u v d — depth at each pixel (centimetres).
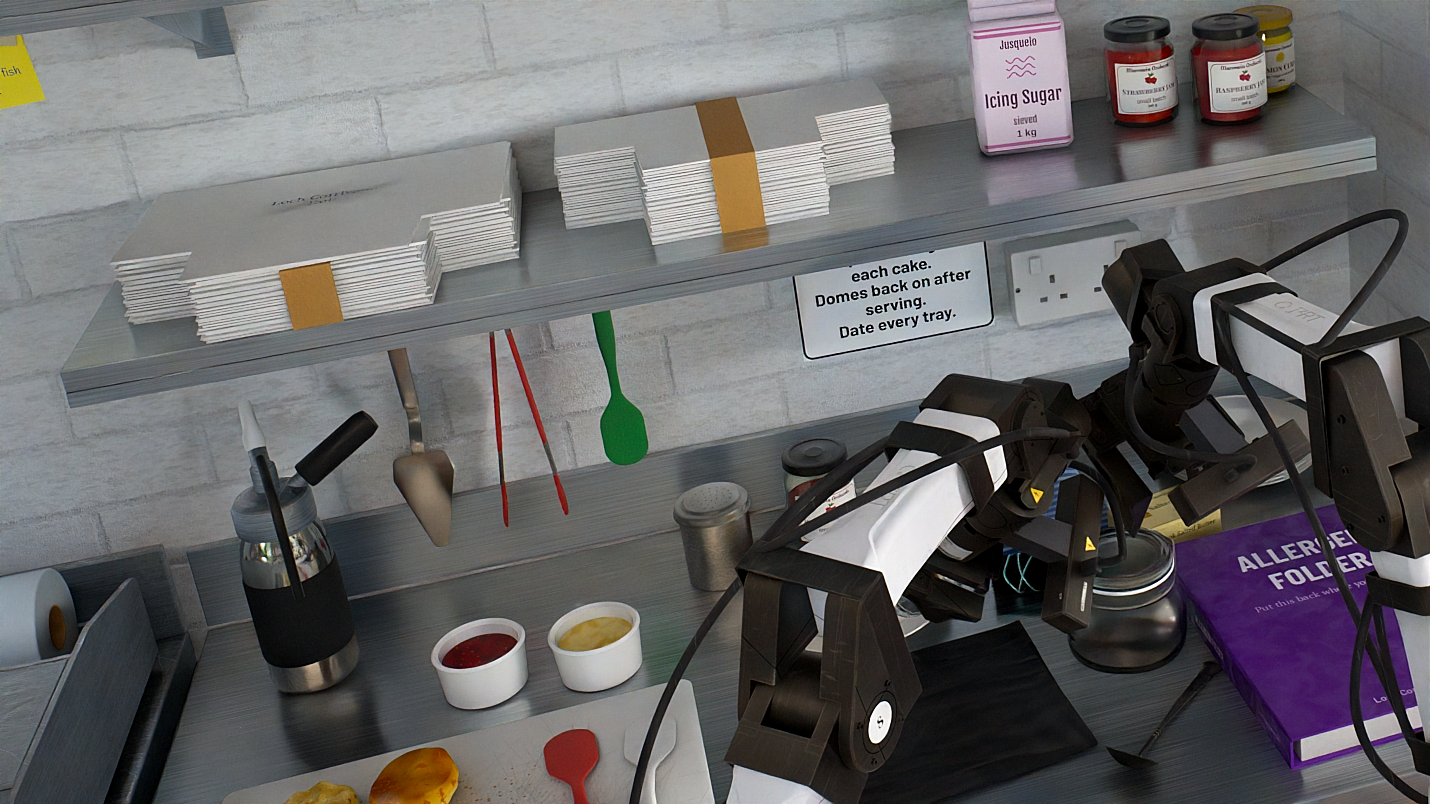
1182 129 177.3
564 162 163.6
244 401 165.6
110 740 157.4
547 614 177.2
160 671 173.5
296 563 163.3
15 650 157.5
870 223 160.2
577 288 153.8
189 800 154.5
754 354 188.4
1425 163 179.9
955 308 192.7
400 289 150.1
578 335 182.5
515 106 173.7
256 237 153.5
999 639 166.4
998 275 193.2
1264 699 150.5
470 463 183.6
